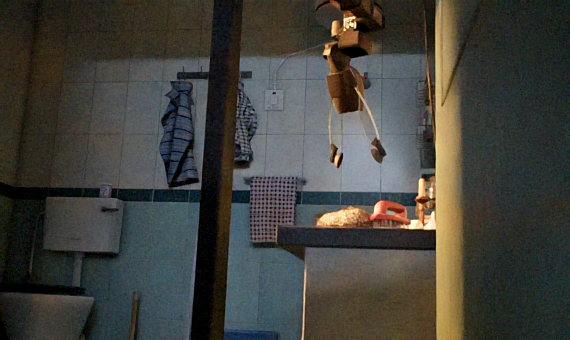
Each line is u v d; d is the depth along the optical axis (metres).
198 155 3.549
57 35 3.836
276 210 3.338
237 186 3.479
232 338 2.957
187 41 3.698
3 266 3.571
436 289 1.273
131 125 3.646
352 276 1.303
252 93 3.574
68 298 2.989
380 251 1.304
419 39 3.491
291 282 3.332
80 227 3.428
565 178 0.414
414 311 1.271
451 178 0.984
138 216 3.530
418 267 1.287
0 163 3.535
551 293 0.441
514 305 0.551
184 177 3.491
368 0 1.471
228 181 1.028
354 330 1.281
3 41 3.552
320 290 1.307
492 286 0.649
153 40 3.733
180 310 3.390
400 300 1.279
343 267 1.309
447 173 1.034
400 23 3.525
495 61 0.653
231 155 1.040
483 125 0.715
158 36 3.733
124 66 3.727
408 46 3.492
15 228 3.627
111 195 3.579
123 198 3.565
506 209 0.589
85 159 3.647
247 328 3.318
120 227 3.493
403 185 3.345
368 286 1.294
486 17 0.708
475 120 0.770
